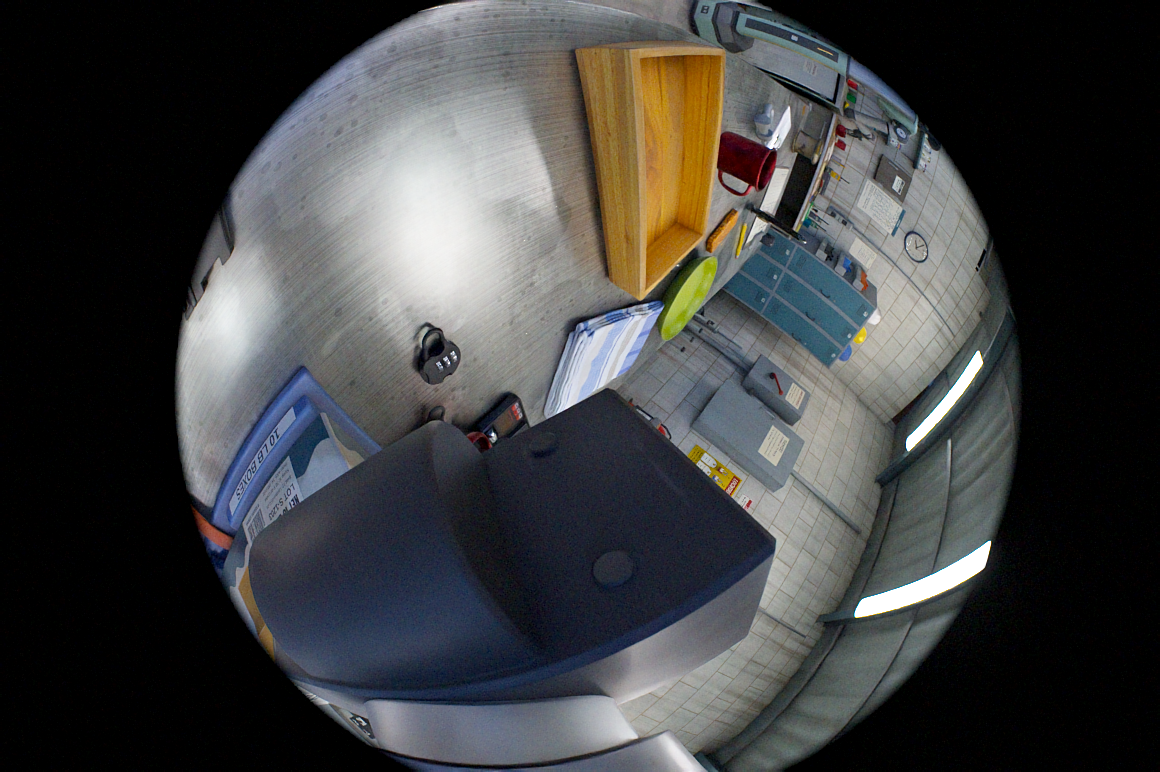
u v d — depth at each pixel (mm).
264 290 93
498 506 60
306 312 132
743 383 2876
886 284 2012
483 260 237
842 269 2008
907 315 1971
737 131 377
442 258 203
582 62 136
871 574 1682
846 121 1200
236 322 80
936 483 1380
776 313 2800
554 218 265
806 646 1637
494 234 227
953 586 422
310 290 127
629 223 287
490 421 379
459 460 53
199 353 52
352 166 99
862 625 1242
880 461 2582
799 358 3176
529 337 360
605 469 60
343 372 184
